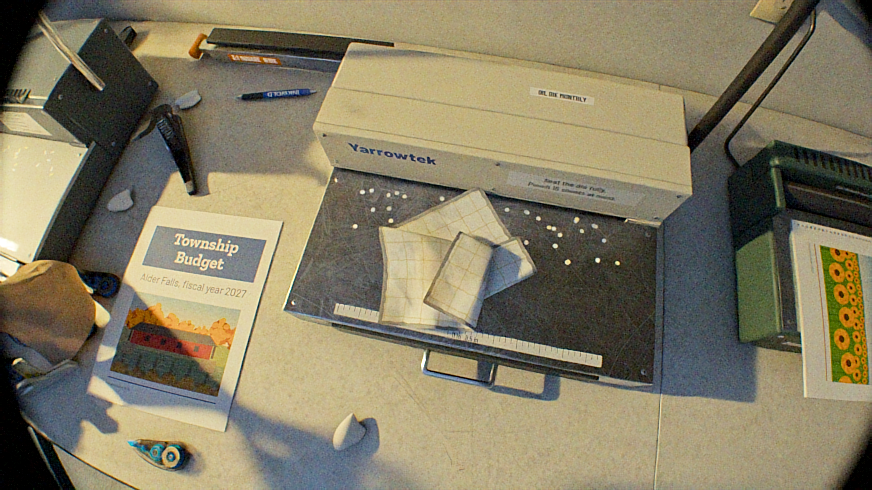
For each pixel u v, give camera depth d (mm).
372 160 484
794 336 421
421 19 651
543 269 471
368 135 441
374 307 454
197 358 490
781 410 463
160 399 470
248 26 728
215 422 461
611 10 565
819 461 434
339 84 470
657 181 419
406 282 463
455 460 450
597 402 474
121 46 559
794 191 469
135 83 604
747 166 535
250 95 642
